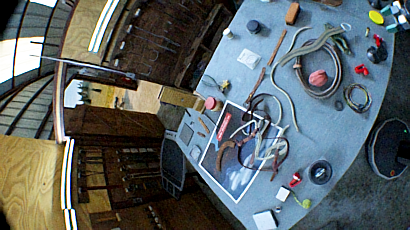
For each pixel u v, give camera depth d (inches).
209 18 65.77
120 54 51.41
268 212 20.86
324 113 17.55
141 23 49.70
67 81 93.30
